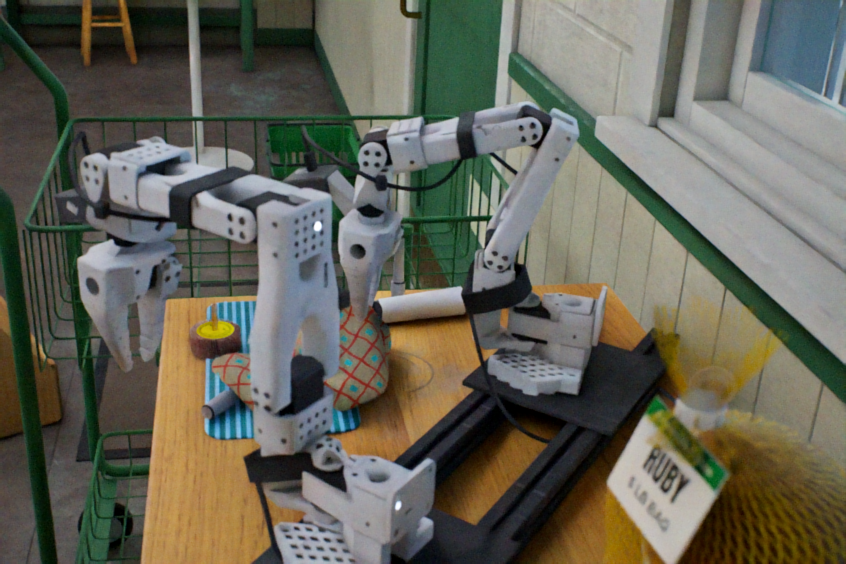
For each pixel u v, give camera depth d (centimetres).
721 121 114.3
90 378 181.2
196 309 113.6
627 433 95.0
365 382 94.2
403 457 84.6
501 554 73.3
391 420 95.1
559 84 162.9
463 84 233.7
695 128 120.7
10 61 521.9
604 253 142.6
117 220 73.7
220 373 95.7
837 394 86.6
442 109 257.2
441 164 260.5
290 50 572.7
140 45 567.1
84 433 226.1
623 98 136.9
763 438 48.5
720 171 110.5
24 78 493.5
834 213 93.5
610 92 141.4
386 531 66.9
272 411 68.3
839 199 92.7
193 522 80.6
